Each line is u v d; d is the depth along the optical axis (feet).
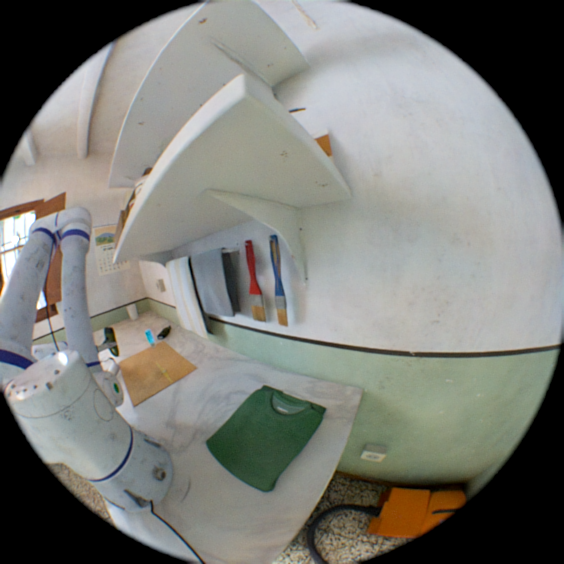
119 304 3.575
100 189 2.726
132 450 0.412
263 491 0.457
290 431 0.860
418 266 0.761
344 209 0.929
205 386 1.419
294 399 1.180
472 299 0.573
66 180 1.741
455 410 0.650
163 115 0.860
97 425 0.311
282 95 0.832
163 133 1.110
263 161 0.388
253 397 1.204
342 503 1.111
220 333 2.124
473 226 0.491
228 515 0.305
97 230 2.899
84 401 0.313
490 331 0.492
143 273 3.978
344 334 1.151
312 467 0.600
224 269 1.551
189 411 1.091
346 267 1.026
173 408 1.102
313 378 1.402
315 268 1.152
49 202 1.366
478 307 0.549
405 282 0.829
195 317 1.981
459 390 0.643
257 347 1.755
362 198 0.847
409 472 0.925
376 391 1.090
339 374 1.260
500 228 0.366
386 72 0.378
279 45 0.387
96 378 0.742
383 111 0.554
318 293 1.190
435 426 0.764
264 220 0.819
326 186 0.654
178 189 0.442
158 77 0.430
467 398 0.587
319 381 1.348
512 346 0.352
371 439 1.210
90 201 2.558
